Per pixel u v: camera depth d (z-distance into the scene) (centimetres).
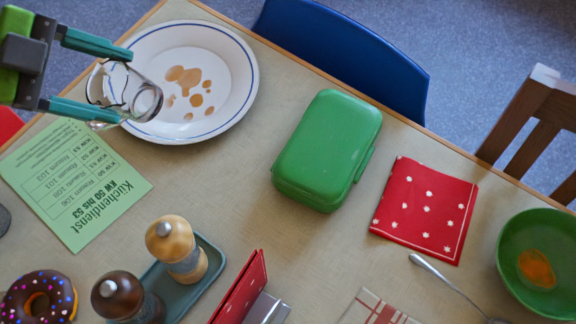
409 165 81.6
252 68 88.4
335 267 75.5
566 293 73.2
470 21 193.4
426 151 84.5
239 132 85.3
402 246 77.1
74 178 80.6
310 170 75.3
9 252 75.3
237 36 91.3
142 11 191.7
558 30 192.4
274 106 87.7
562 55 187.2
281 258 75.9
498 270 70.5
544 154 168.5
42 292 70.6
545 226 76.4
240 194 80.3
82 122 85.2
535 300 72.5
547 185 163.5
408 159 82.1
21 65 48.7
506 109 76.5
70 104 54.0
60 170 81.2
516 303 73.7
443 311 73.0
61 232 76.7
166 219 60.7
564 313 70.4
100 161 82.1
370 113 80.0
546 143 79.9
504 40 189.6
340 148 77.1
